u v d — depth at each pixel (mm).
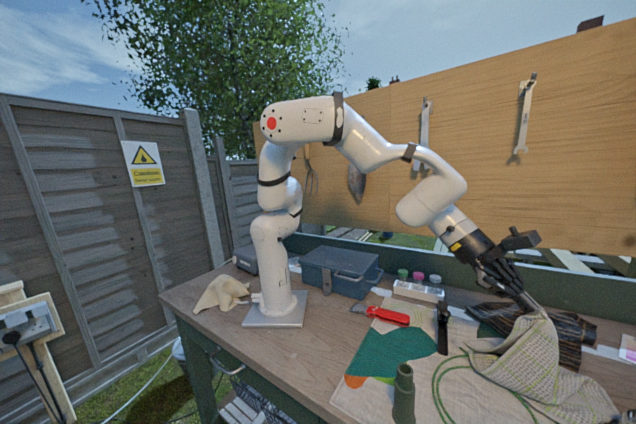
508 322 555
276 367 496
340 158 903
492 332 545
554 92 535
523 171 598
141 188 1506
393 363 484
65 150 1207
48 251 1179
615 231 530
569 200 562
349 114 416
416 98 702
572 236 573
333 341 559
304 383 454
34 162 1120
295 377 469
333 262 781
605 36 476
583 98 512
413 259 817
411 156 409
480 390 415
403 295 732
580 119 522
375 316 631
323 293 768
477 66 603
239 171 2425
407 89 711
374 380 449
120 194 1414
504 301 666
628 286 533
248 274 968
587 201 545
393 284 804
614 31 468
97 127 1303
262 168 557
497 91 592
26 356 1060
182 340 892
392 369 470
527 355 389
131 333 1515
